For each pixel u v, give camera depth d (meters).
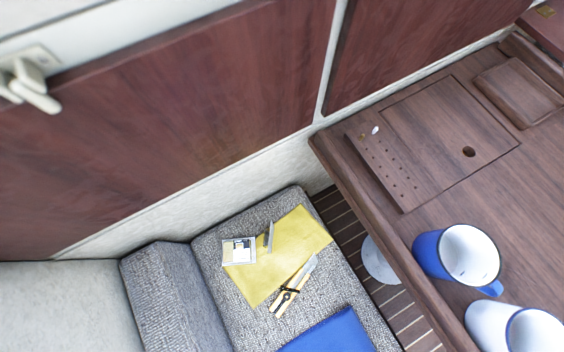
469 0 0.321
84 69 0.160
